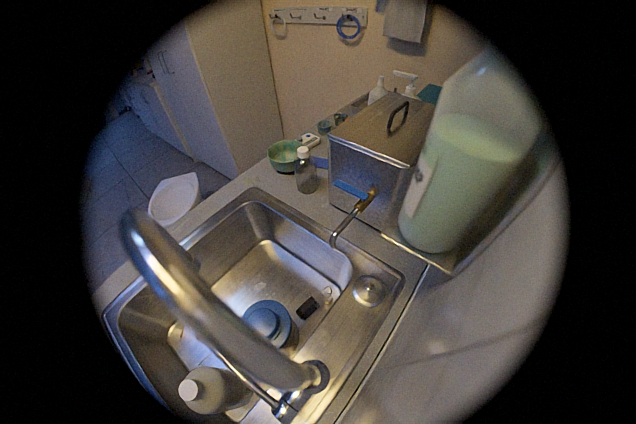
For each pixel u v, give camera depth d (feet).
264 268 2.226
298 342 1.757
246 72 4.355
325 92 4.443
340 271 1.840
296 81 4.697
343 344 1.247
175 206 4.973
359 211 1.432
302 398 0.904
